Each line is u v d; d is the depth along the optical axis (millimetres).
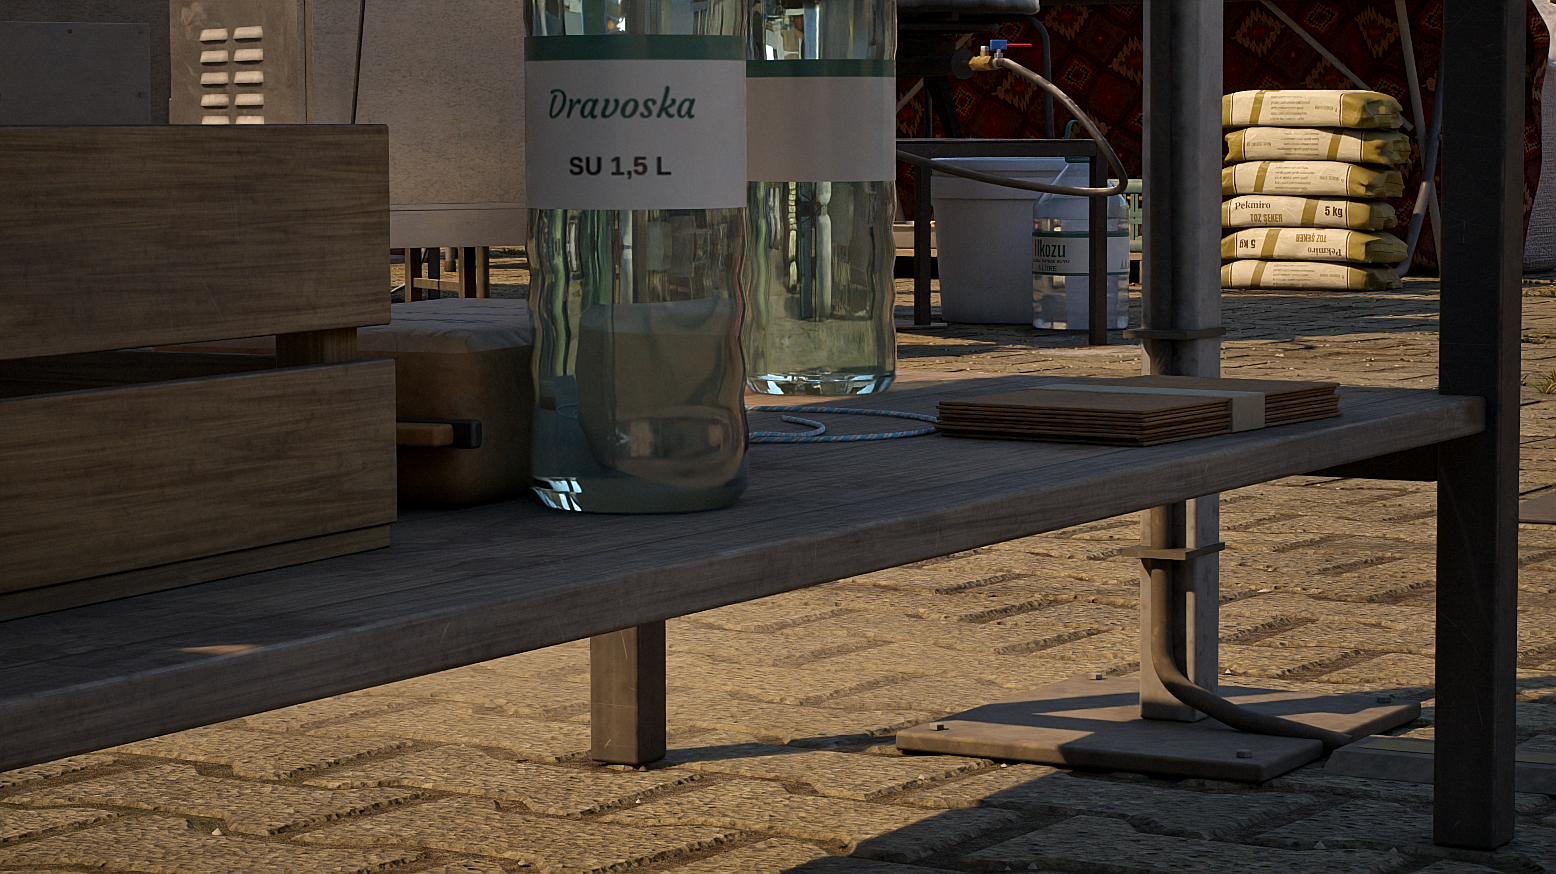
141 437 1171
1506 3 1974
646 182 1397
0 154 1104
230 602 1163
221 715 1050
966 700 2545
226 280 1210
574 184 1403
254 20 6618
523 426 1460
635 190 1397
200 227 1196
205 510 1204
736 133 1421
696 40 1400
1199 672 2369
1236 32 9396
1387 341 6579
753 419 1859
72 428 1140
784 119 1997
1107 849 2022
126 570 1168
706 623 2959
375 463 1294
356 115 6462
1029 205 7076
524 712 2506
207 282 1200
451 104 6546
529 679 2642
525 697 2560
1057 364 5977
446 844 2047
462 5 6542
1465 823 2020
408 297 7683
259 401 1229
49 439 1130
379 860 2002
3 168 1105
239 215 1215
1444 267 2001
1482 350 1994
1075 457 1645
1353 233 8363
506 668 2703
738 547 1306
